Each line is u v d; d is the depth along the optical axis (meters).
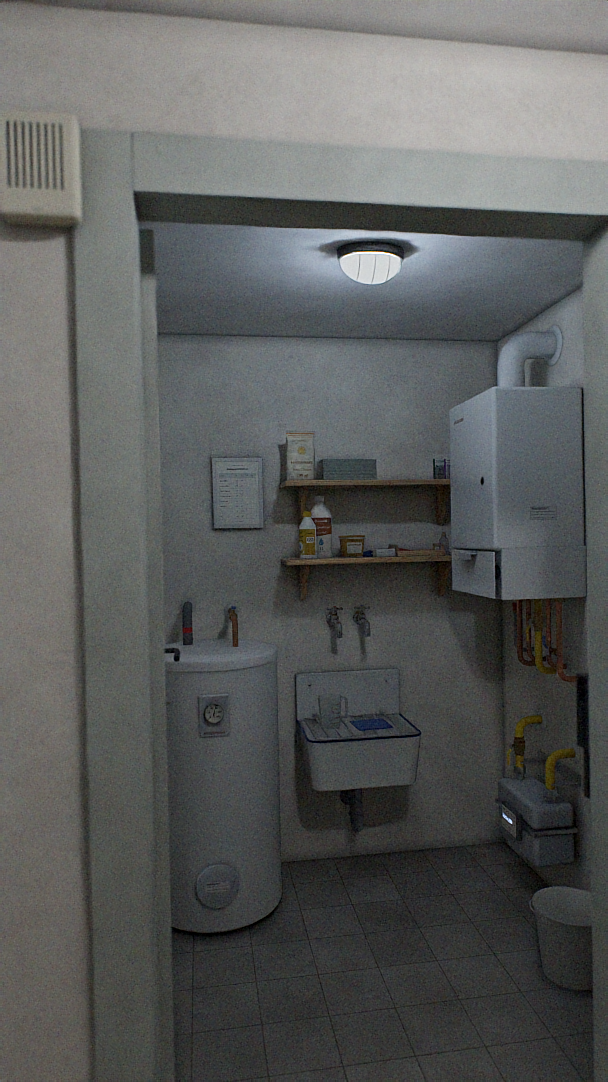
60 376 1.134
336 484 2.883
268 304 2.605
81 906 1.151
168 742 2.509
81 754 1.147
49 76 1.124
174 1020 2.084
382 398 3.112
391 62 1.208
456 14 1.160
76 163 1.093
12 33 1.115
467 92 1.230
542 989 2.190
